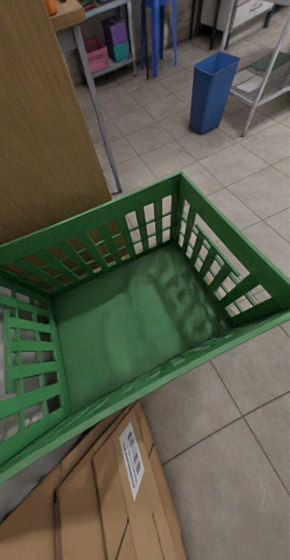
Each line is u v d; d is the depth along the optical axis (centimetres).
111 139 179.8
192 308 52.0
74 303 57.5
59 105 28.9
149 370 46.3
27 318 51.8
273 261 100.4
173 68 228.4
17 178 34.3
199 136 162.8
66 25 73.2
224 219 32.1
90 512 38.0
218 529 62.6
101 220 40.6
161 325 50.9
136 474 54.2
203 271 50.4
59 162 34.9
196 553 61.4
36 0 22.5
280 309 29.2
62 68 26.4
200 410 74.9
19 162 32.5
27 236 36.2
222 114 157.6
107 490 42.8
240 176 133.8
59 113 29.6
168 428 73.7
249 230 111.6
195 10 243.9
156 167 151.8
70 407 44.8
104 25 212.0
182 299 53.6
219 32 249.5
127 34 231.6
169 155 156.7
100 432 51.5
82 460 40.9
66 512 34.1
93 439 48.1
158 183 38.9
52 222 44.9
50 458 40.5
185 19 245.0
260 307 33.7
